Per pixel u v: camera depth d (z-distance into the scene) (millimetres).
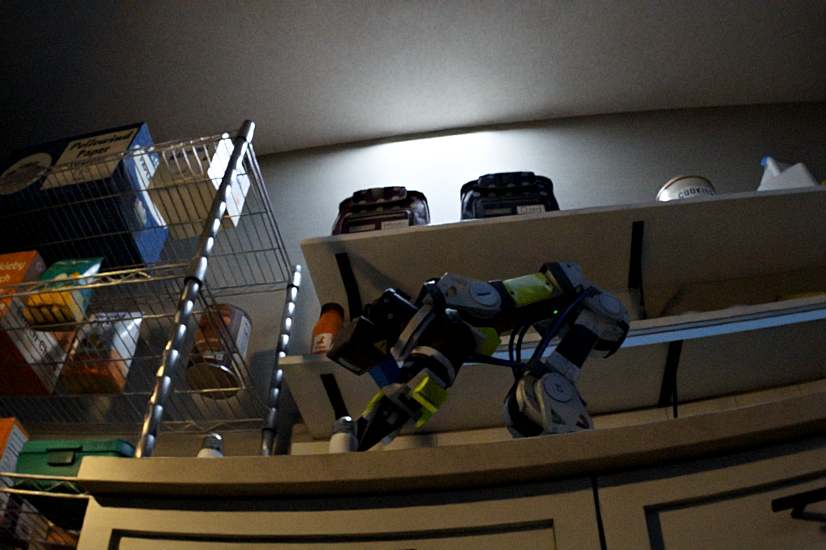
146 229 1587
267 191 2057
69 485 839
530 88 2058
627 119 2070
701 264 1492
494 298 847
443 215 1849
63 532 1003
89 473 626
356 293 1547
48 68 1968
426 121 2140
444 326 806
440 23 1919
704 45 1930
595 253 1472
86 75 1996
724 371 1245
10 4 1801
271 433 1351
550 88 2056
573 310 940
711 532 527
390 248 1465
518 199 1532
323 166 2108
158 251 1753
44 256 1655
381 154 2108
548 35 1937
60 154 1670
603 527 546
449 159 2036
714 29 1891
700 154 1891
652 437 575
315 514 597
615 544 532
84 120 2109
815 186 1356
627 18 1888
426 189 1944
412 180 1985
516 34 1938
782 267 1498
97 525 607
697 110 2063
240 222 1964
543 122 2115
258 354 1579
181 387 1534
